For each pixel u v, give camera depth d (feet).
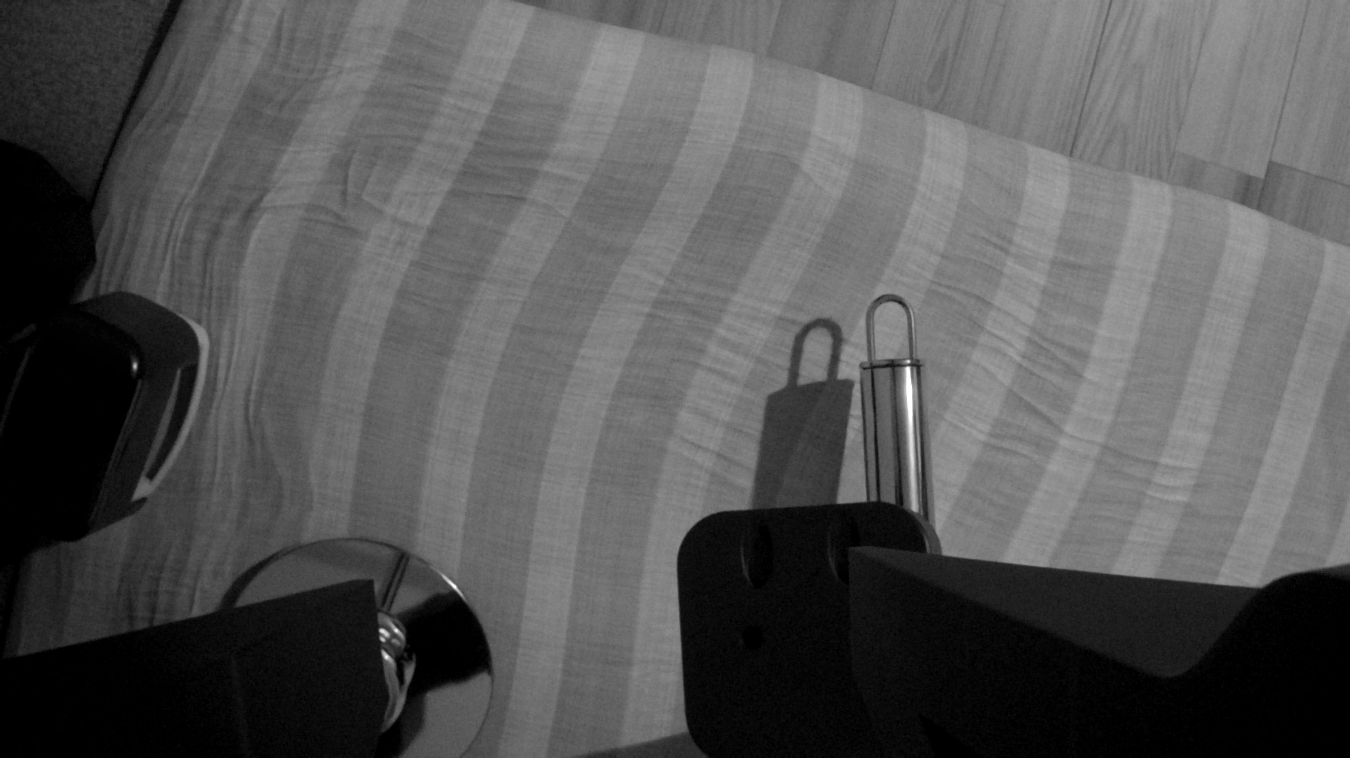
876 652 0.355
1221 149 4.648
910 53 4.455
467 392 1.408
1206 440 1.557
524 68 1.402
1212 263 1.553
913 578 0.323
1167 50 4.616
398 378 1.394
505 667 1.409
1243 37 4.668
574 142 1.404
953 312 1.501
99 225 1.334
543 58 1.408
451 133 1.396
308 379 1.377
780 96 1.461
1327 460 1.583
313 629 0.304
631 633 1.435
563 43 1.420
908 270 1.486
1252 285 1.562
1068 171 1.531
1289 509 1.575
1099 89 4.570
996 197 1.503
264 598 1.338
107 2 1.346
